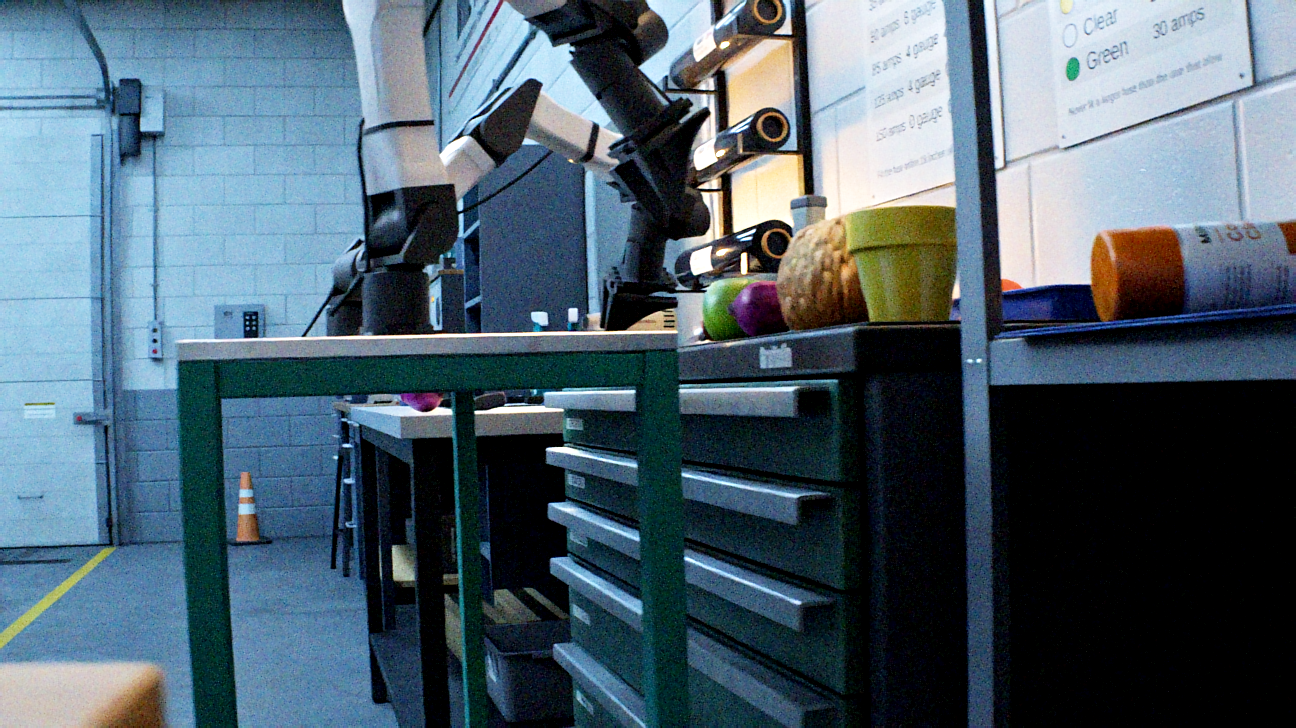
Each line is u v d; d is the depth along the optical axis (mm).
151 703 199
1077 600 1019
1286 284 779
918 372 983
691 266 2656
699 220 1905
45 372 7913
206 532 923
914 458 981
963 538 991
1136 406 1038
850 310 1174
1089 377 785
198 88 8273
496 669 2760
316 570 6765
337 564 7001
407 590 5622
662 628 1035
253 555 7442
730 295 1417
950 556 988
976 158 906
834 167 2251
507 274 4037
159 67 8203
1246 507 1069
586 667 1792
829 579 1020
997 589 941
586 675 1751
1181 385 1051
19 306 7874
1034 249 1645
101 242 8048
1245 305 790
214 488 926
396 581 4414
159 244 8191
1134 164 1430
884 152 2047
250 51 8370
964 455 993
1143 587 1037
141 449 8135
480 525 4382
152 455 8154
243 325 8238
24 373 7875
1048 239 1612
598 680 1708
